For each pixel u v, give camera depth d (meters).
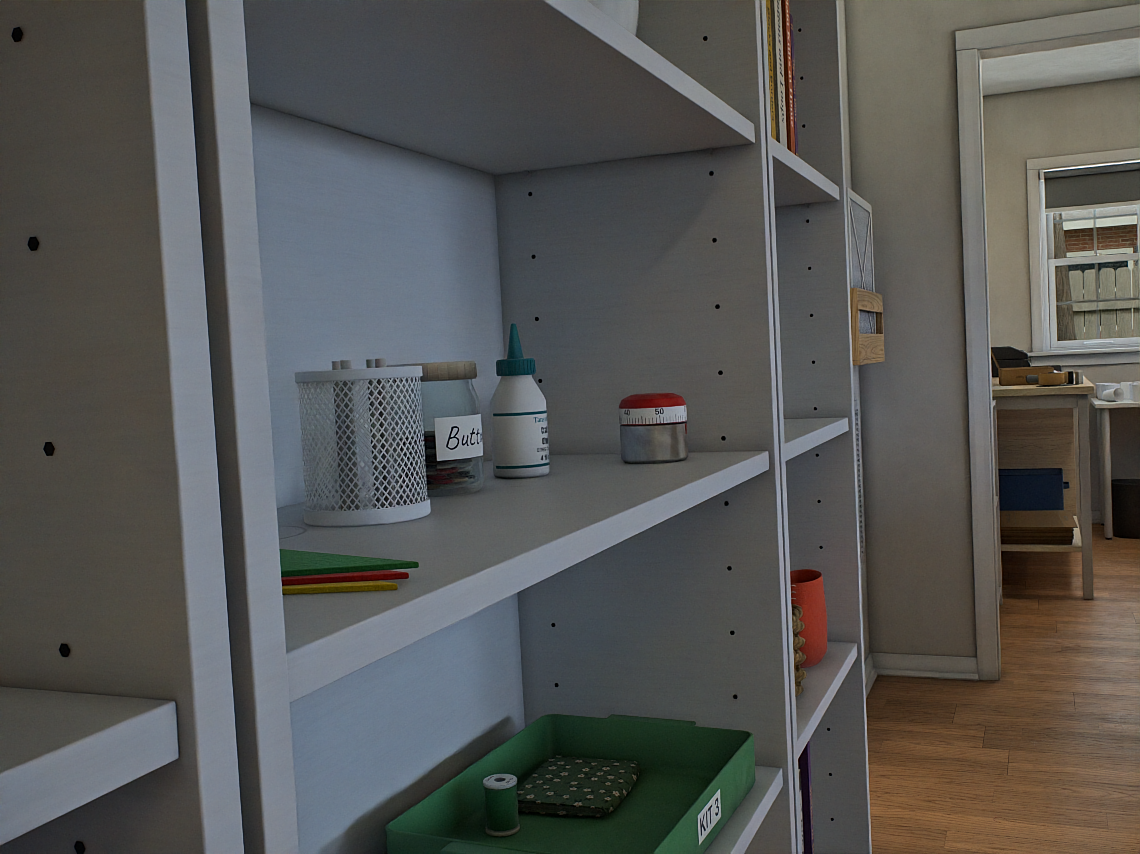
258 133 0.825
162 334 0.337
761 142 1.076
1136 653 3.946
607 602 1.167
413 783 0.999
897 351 3.777
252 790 0.372
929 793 2.817
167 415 0.339
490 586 0.539
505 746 1.072
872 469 3.834
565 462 1.080
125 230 0.340
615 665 1.168
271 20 0.629
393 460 0.784
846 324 1.538
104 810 0.359
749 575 1.109
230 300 0.363
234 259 0.365
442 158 1.070
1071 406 4.767
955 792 2.814
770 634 1.105
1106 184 6.565
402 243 1.008
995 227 6.802
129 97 0.336
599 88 0.826
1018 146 6.724
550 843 0.955
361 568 0.513
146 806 0.352
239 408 0.365
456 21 0.648
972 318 3.666
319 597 0.490
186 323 0.344
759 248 1.083
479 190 1.150
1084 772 2.900
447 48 0.702
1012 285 6.789
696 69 1.094
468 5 0.620
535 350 1.178
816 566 1.576
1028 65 6.068
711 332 1.106
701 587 1.128
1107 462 6.114
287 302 0.851
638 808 1.019
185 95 0.346
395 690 0.976
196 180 0.349
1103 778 2.854
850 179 3.777
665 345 1.125
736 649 1.119
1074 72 6.286
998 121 6.756
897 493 3.808
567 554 0.627
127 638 0.350
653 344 1.129
